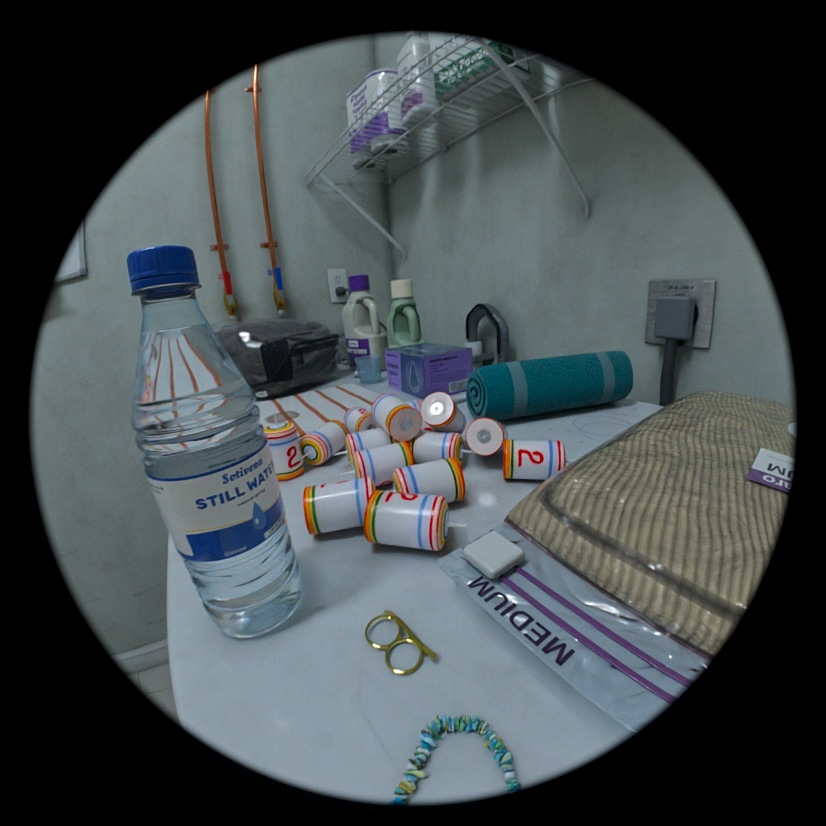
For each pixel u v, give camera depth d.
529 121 0.667
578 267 0.686
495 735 0.125
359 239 1.167
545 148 0.660
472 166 0.835
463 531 0.270
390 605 0.206
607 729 0.122
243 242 0.964
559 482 0.234
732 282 0.461
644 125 0.481
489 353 0.941
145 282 0.133
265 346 0.680
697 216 0.474
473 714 0.140
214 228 0.910
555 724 0.130
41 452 0.760
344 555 0.254
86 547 0.878
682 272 0.525
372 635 0.186
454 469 0.292
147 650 1.029
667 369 0.556
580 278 0.689
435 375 0.627
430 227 1.036
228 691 0.153
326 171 1.043
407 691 0.154
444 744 0.128
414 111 0.688
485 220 0.854
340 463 0.407
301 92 0.924
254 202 0.951
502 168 0.764
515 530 0.224
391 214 1.188
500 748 0.120
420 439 0.367
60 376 0.765
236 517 0.162
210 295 0.950
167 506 0.152
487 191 0.821
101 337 0.811
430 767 0.119
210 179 0.837
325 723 0.140
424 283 1.134
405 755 0.125
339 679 0.161
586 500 0.207
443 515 0.238
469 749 0.125
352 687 0.157
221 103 0.808
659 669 0.120
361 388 0.757
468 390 0.517
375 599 0.212
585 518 0.194
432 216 1.015
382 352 0.934
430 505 0.238
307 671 0.166
